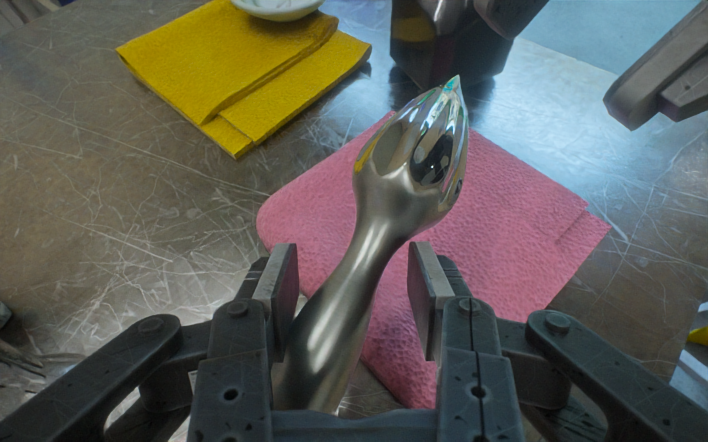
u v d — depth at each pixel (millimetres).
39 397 65
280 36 318
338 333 109
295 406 103
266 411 56
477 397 61
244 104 283
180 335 84
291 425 61
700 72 70
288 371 106
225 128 275
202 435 52
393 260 202
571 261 207
